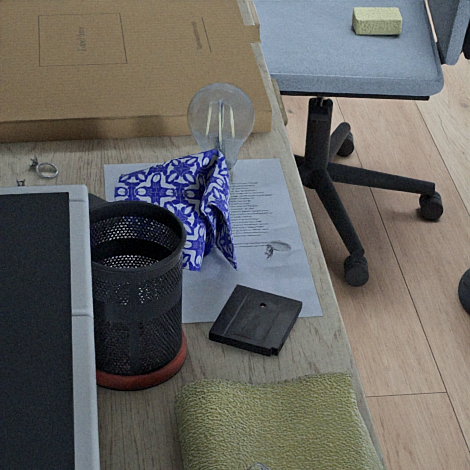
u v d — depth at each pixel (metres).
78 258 0.738
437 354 2.336
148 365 0.910
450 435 2.162
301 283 1.027
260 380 0.930
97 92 1.228
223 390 0.875
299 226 1.095
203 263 1.045
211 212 1.007
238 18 1.374
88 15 1.368
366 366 2.302
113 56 1.291
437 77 2.279
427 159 2.904
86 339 0.678
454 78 3.235
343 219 2.524
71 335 0.680
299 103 3.101
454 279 2.528
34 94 1.221
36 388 0.644
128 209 0.920
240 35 1.340
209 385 0.877
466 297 2.465
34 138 1.194
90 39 1.321
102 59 1.285
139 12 1.379
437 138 2.983
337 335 0.975
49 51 1.296
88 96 1.221
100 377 0.913
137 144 1.199
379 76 2.276
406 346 2.352
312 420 0.866
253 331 0.963
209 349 0.957
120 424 0.887
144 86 1.241
